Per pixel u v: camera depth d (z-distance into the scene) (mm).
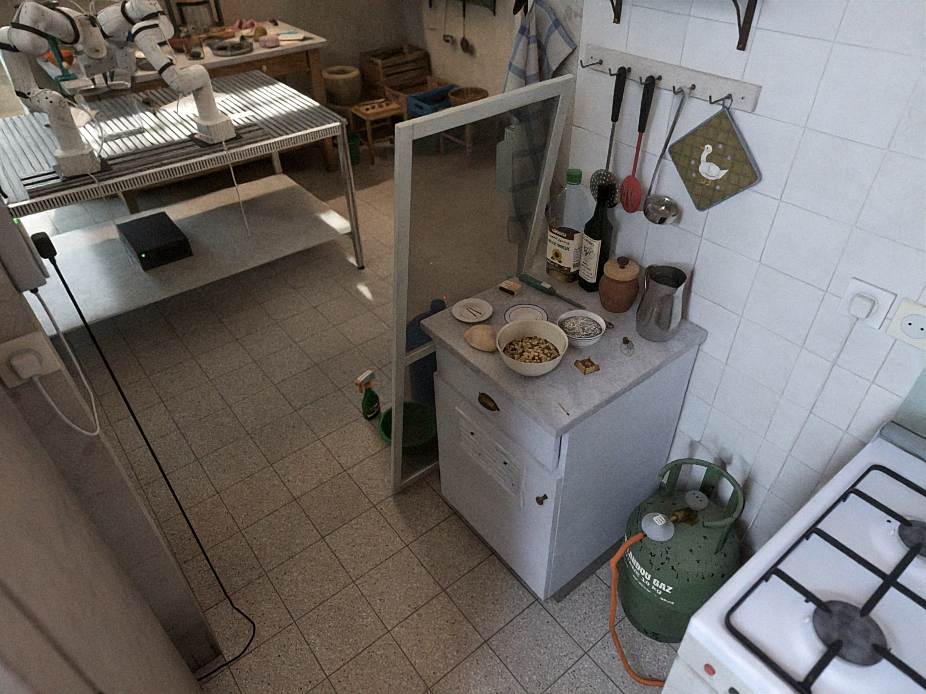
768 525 1723
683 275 1513
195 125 2905
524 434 1523
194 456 2431
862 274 1249
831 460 1481
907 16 1031
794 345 1431
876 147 1141
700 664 999
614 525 1908
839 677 895
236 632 1890
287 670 1801
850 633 923
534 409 1399
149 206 4104
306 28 4586
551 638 1855
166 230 3156
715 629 948
